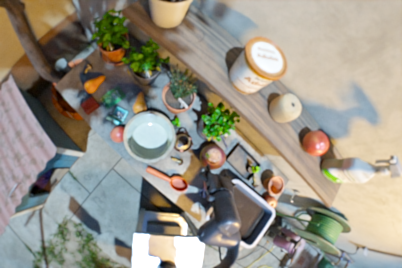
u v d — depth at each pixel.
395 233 0.573
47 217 1.342
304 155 0.532
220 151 0.861
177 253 0.975
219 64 0.502
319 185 0.533
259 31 0.457
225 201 0.544
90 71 0.861
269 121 0.515
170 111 0.901
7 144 0.801
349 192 0.699
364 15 0.228
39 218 1.313
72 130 1.540
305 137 0.508
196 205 0.900
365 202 0.648
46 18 0.965
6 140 0.808
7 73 0.946
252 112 0.504
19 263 1.109
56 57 1.384
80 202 1.465
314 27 0.339
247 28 0.475
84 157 1.538
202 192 0.917
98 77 0.835
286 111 0.454
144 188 1.640
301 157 0.527
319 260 1.898
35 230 1.273
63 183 1.447
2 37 0.695
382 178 0.481
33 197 1.050
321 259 2.010
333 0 0.255
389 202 0.511
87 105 0.789
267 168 1.029
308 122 0.556
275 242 1.609
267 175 1.023
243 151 1.002
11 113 0.868
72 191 1.460
